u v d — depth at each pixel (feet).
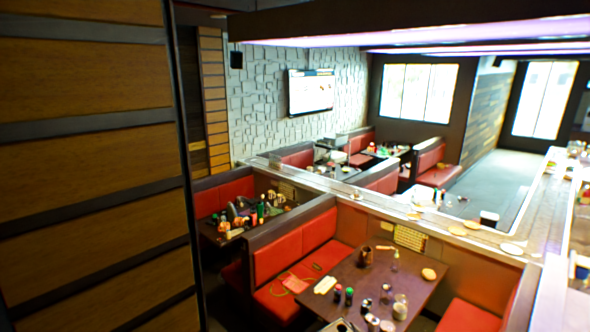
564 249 8.555
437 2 3.559
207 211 13.737
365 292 8.304
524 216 10.407
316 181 13.350
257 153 17.385
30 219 1.539
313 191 12.784
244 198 14.686
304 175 14.062
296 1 7.137
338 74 21.418
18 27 1.353
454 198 14.154
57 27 1.448
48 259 1.608
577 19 3.178
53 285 1.653
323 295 8.187
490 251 8.533
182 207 2.123
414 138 23.454
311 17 4.812
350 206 11.648
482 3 3.272
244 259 9.210
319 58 19.557
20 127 1.432
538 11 2.987
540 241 8.927
